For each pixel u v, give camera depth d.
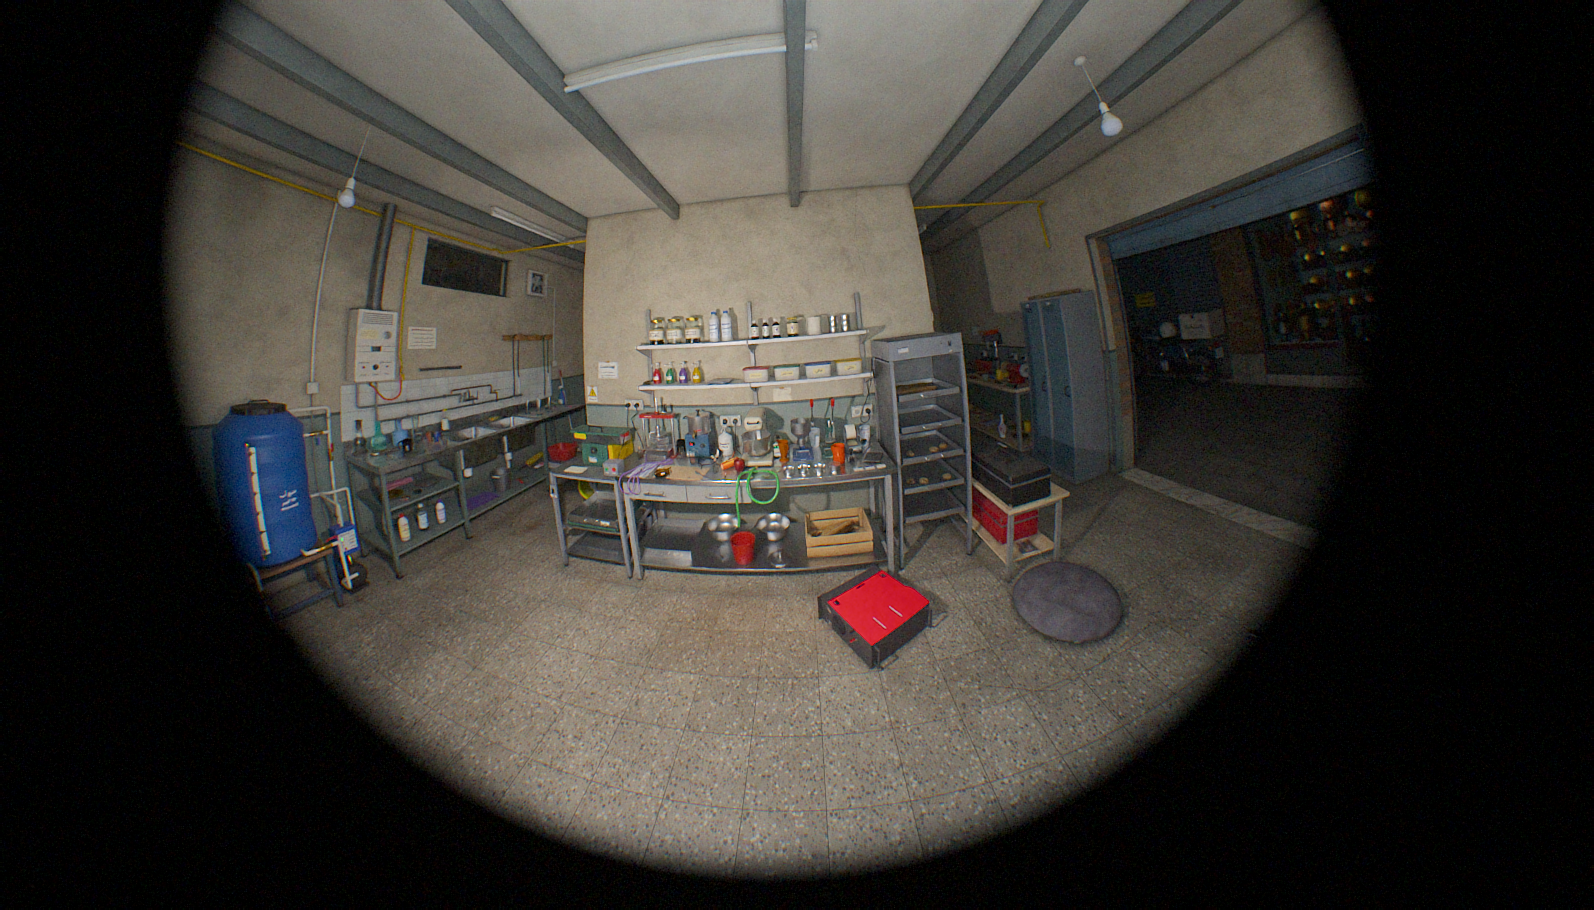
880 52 1.280
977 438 3.601
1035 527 1.514
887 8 1.046
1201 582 0.671
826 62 1.343
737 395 2.490
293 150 0.866
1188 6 0.700
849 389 2.442
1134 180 1.817
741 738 0.680
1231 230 2.491
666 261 2.754
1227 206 1.225
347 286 1.563
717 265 2.716
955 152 1.937
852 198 2.758
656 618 1.356
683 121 1.695
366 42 0.701
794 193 2.495
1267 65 0.695
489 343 3.026
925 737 0.595
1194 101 1.208
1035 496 1.403
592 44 1.087
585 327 2.683
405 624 0.819
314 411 1.169
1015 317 3.588
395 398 1.810
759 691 0.910
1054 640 0.830
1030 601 1.047
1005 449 1.811
